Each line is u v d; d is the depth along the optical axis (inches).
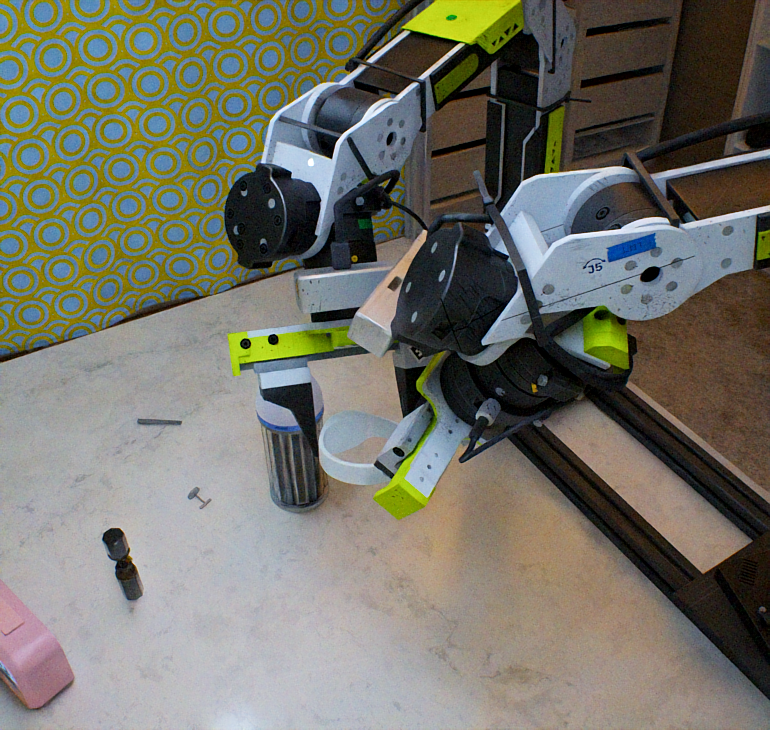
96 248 41.29
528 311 15.77
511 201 17.22
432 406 19.88
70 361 41.41
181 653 27.93
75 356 41.75
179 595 29.92
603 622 28.68
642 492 33.68
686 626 28.38
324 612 29.32
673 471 34.49
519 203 17.22
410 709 26.18
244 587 30.22
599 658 27.51
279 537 32.15
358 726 25.72
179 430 37.19
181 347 42.23
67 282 41.11
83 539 32.05
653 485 33.97
